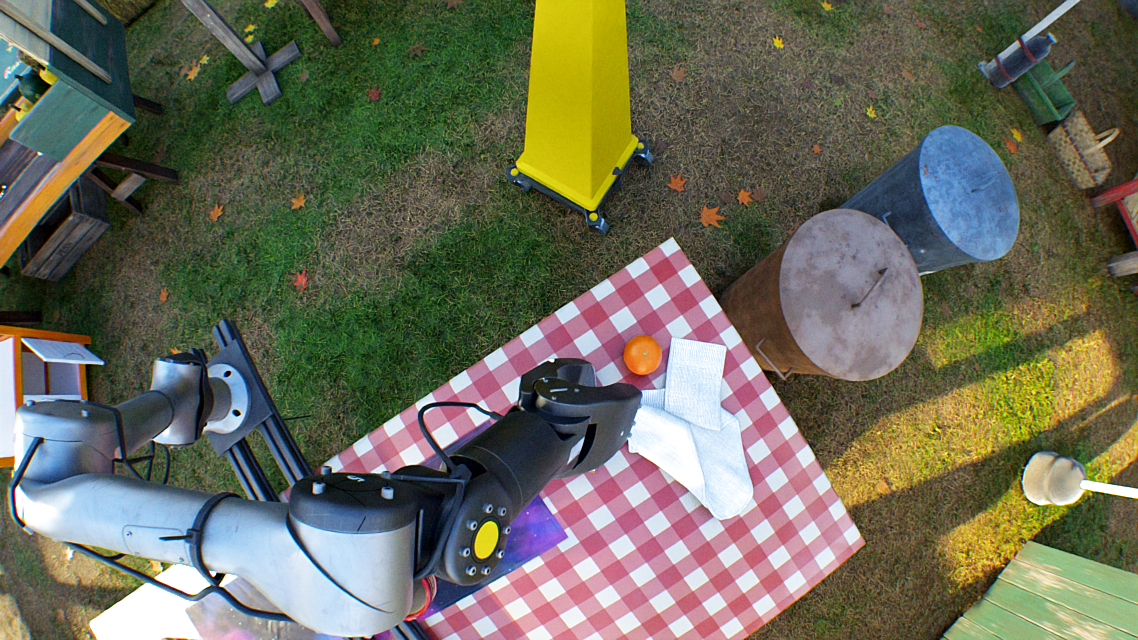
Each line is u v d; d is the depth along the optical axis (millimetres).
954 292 1613
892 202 1165
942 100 1744
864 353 925
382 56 1651
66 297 1447
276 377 1465
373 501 186
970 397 1555
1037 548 1371
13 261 1453
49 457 158
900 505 1488
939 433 1529
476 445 302
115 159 1243
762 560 596
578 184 1390
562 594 581
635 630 576
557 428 359
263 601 553
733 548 598
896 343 933
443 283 1529
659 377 628
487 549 248
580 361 465
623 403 402
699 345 632
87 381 1410
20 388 1035
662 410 604
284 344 1483
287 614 165
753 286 1177
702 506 605
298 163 1581
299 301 1499
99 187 1507
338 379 1473
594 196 1442
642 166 1622
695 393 613
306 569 165
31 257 1322
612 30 858
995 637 1184
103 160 1183
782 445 621
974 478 1503
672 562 593
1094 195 1719
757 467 615
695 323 640
